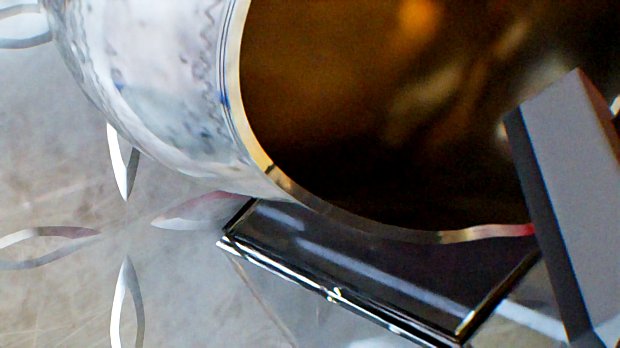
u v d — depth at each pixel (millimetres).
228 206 332
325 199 251
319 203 227
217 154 233
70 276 315
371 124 279
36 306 313
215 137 228
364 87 285
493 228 235
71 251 313
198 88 222
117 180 314
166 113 232
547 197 102
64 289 315
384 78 284
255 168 224
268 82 294
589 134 105
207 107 224
